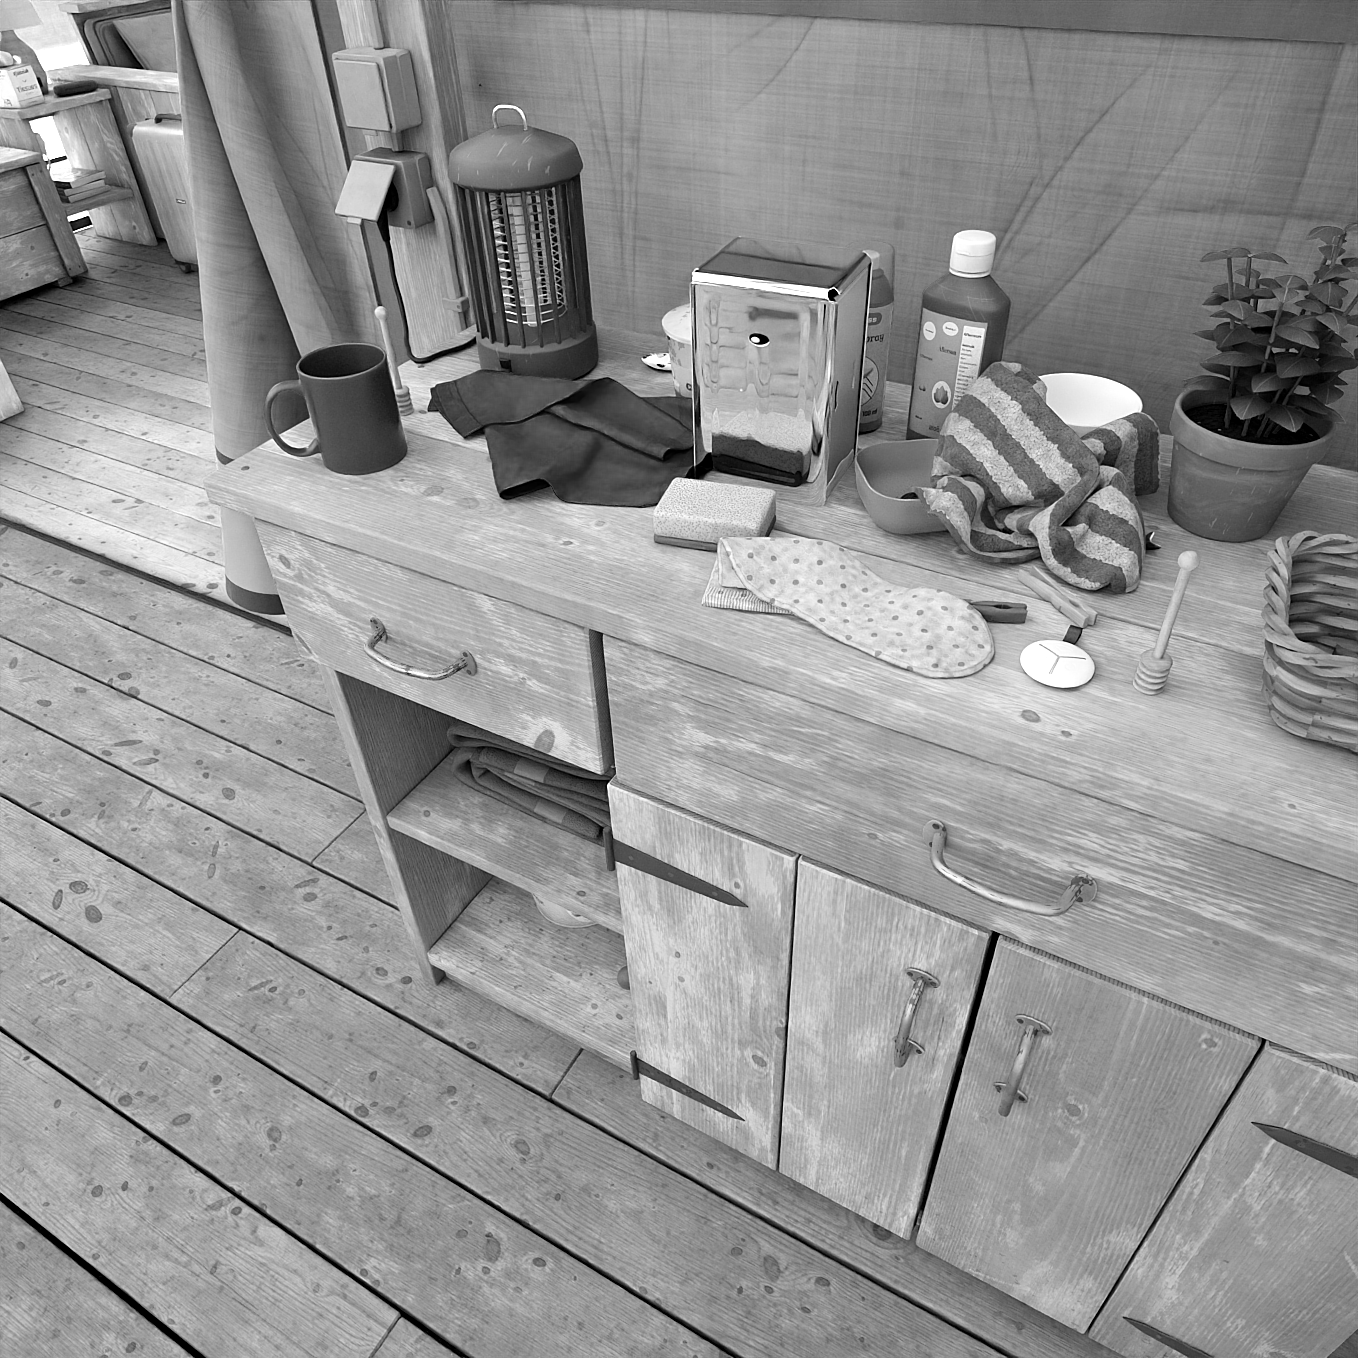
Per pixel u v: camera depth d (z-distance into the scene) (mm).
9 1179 1362
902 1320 1205
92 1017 1544
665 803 950
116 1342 1212
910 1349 1182
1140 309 1038
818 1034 1042
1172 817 654
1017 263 1070
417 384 1132
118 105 4070
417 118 1134
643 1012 1203
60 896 1720
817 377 834
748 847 917
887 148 1068
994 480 826
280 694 2102
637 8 1111
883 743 761
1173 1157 873
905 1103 1036
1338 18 837
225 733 2016
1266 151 913
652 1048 1246
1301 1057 743
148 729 2031
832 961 956
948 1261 1185
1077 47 937
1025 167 1015
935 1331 1195
